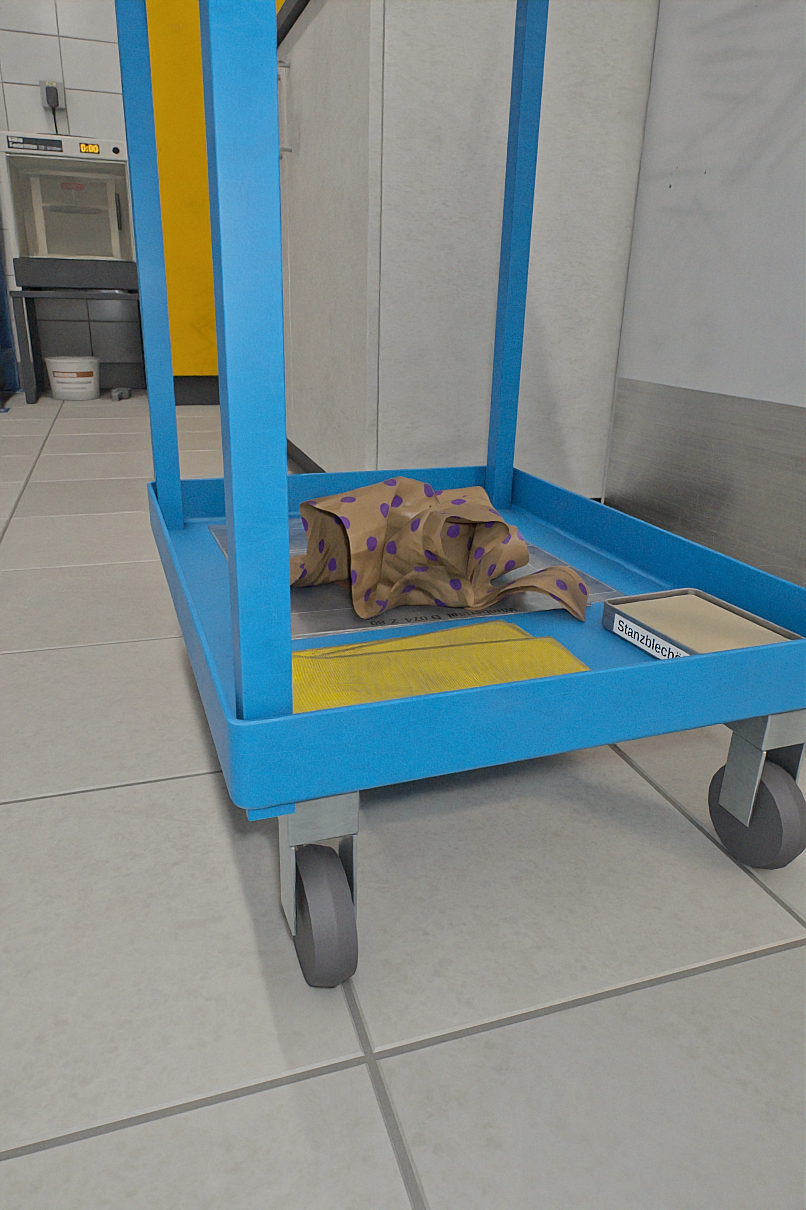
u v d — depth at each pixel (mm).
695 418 1091
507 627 593
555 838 605
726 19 970
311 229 1355
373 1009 456
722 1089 415
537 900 542
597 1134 391
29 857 569
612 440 1261
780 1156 383
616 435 1251
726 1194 366
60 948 491
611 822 626
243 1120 393
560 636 600
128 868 561
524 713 429
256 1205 356
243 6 284
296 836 429
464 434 1199
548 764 702
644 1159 380
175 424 801
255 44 289
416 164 1048
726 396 1036
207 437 2224
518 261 865
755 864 565
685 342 1093
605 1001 465
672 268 1100
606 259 1174
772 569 998
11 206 2567
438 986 472
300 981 473
